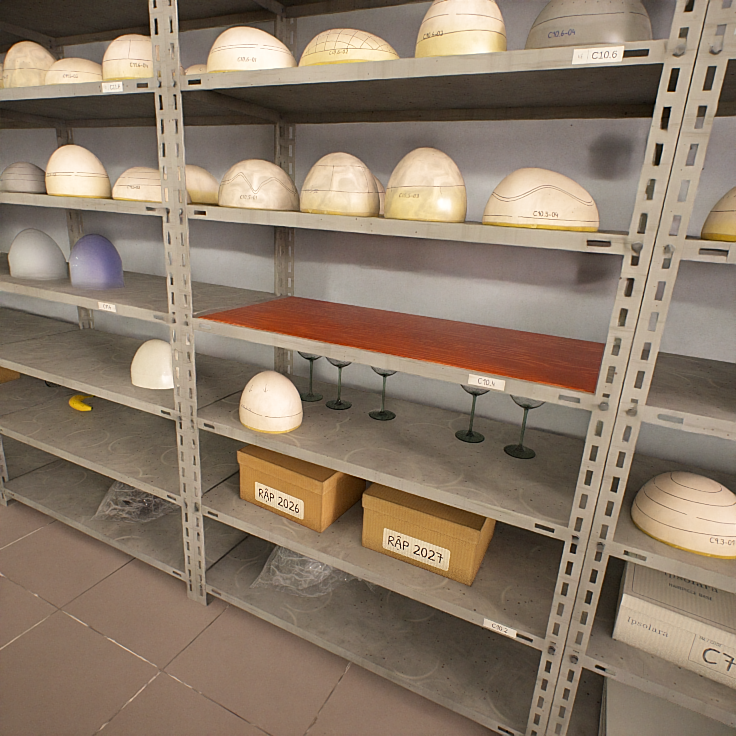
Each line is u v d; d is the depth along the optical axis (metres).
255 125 1.685
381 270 1.610
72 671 1.311
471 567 1.171
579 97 1.088
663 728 1.148
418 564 1.237
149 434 1.844
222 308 1.406
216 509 1.423
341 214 1.043
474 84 1.032
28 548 1.748
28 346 1.873
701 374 1.049
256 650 1.404
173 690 1.277
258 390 1.281
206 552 1.655
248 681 1.313
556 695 1.068
